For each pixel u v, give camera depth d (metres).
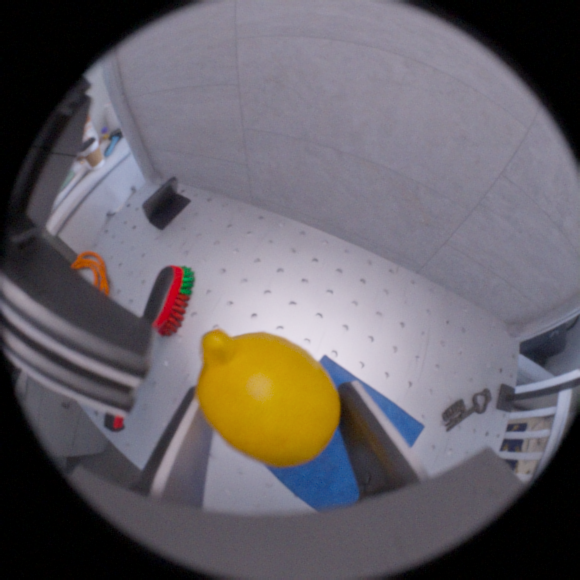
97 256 0.411
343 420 0.079
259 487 0.264
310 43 0.160
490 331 0.398
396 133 0.232
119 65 0.189
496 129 0.147
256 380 0.058
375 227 0.398
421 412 0.327
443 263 0.383
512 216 0.223
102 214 0.524
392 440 0.051
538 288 0.274
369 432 0.057
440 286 0.439
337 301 0.411
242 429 0.054
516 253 0.262
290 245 0.458
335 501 0.255
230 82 0.241
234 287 0.412
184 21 0.122
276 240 0.461
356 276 0.436
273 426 0.054
